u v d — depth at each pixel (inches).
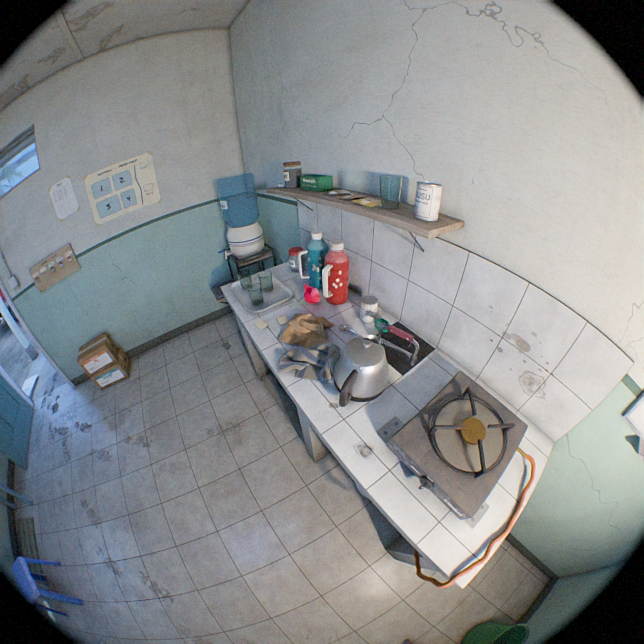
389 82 19.07
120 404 61.55
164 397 64.72
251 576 28.47
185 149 54.58
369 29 14.68
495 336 23.34
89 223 48.09
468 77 11.74
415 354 28.93
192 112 48.46
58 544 17.95
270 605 23.12
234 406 62.61
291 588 26.63
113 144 40.40
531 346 19.13
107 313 65.06
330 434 24.27
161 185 56.73
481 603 14.53
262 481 46.26
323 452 47.88
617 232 7.03
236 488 44.71
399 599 22.07
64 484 34.82
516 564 18.73
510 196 15.94
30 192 28.83
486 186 17.70
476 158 16.98
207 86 45.19
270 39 27.28
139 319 74.08
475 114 14.08
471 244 22.43
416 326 35.13
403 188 26.95
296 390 29.14
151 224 61.30
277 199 57.95
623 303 8.10
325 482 45.65
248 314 41.93
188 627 14.74
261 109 44.22
